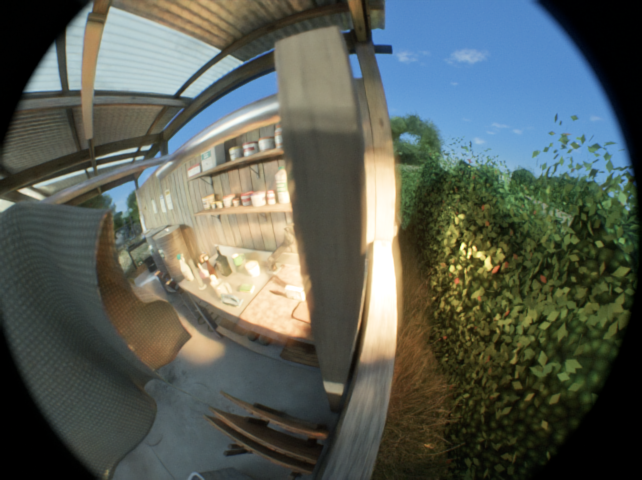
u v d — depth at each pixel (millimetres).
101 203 1655
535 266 261
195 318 1738
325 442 493
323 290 134
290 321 846
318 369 1069
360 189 92
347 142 82
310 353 1185
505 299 394
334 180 95
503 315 343
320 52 55
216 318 1787
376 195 964
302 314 864
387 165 862
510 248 505
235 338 1362
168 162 154
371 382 311
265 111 98
